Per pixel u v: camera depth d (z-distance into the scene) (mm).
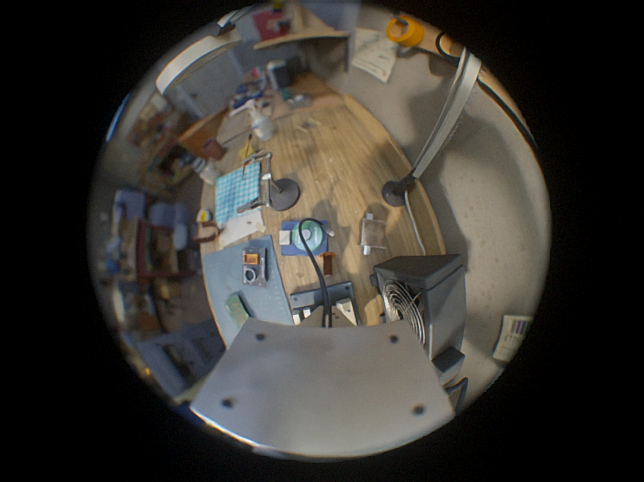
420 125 152
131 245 355
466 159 94
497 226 65
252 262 246
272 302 245
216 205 310
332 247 260
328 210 276
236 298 241
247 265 254
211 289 263
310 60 390
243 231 286
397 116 196
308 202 284
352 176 287
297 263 260
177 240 909
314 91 403
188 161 1212
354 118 332
